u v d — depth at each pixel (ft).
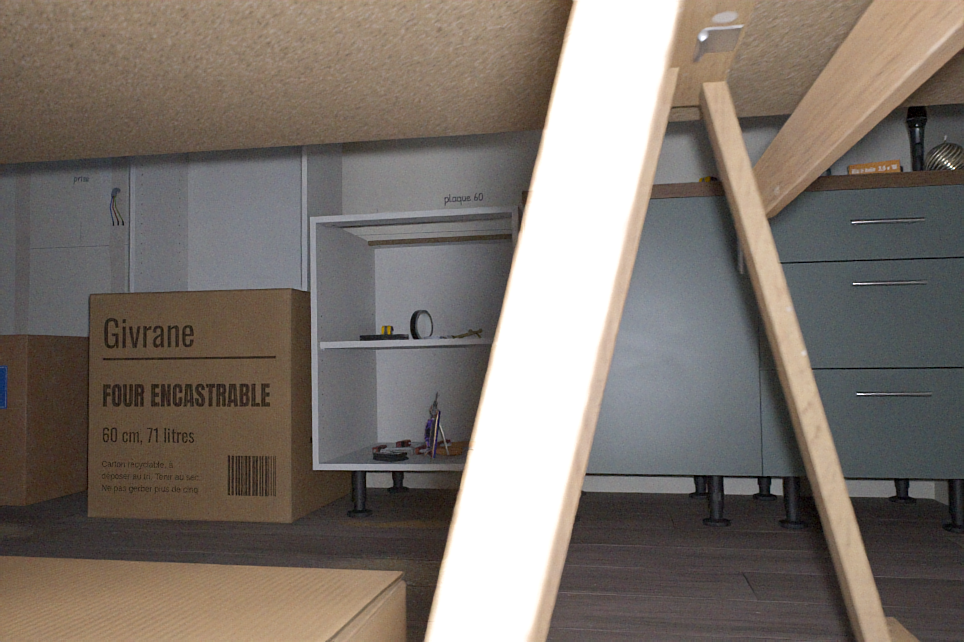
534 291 0.560
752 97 2.841
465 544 0.562
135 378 7.567
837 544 2.355
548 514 0.553
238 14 2.113
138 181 8.317
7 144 3.342
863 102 1.436
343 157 9.449
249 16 2.126
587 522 7.119
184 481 7.431
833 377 6.430
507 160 9.085
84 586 2.220
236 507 7.323
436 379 8.967
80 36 2.244
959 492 6.569
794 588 5.039
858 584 2.334
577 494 2.339
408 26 2.201
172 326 7.520
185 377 7.472
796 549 6.047
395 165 9.327
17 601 2.072
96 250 9.998
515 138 9.078
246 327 7.379
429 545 6.309
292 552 6.130
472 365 8.899
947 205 6.329
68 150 3.447
